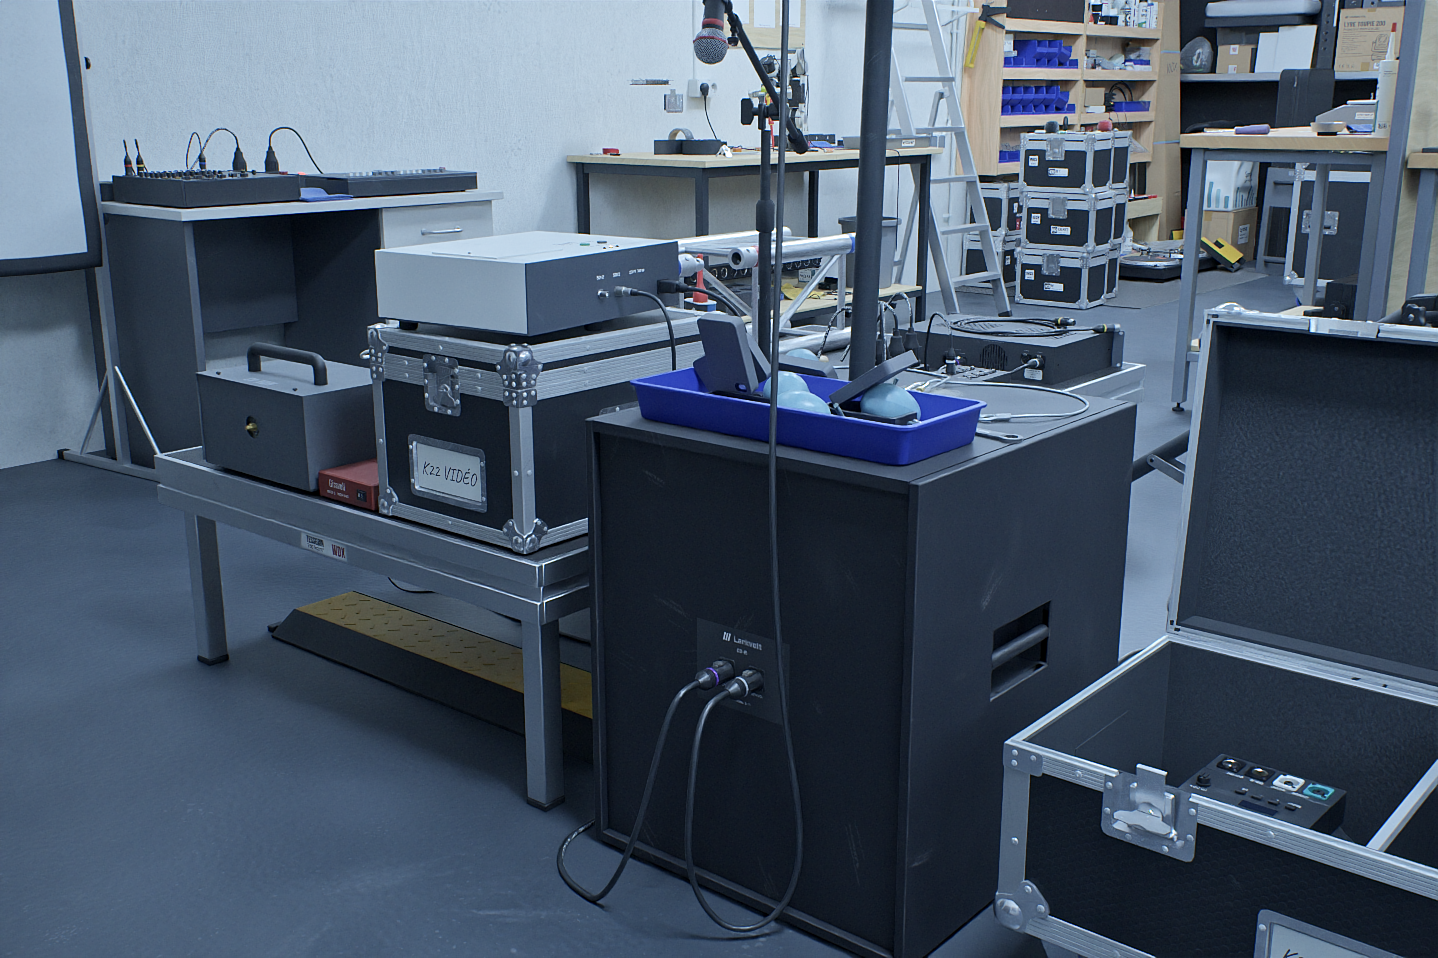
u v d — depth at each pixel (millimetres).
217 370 2524
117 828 2125
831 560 1714
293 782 2262
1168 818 1489
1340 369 1781
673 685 1928
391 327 2178
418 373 2131
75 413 4274
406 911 1907
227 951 1821
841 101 6903
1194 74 9262
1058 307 7242
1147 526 3593
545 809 2165
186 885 1972
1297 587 1844
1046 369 3273
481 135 5263
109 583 3176
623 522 1927
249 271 4408
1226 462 1883
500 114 5315
